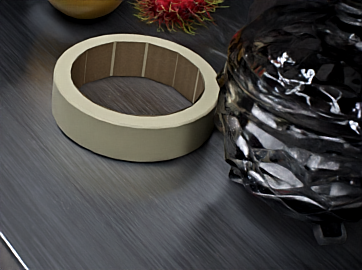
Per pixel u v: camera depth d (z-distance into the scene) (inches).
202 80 19.71
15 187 17.78
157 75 21.15
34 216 17.14
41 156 18.64
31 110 19.93
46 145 18.95
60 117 19.22
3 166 18.27
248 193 18.23
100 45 20.52
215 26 23.68
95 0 21.95
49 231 16.84
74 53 20.16
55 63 21.57
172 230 17.15
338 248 17.12
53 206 17.42
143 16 23.80
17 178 18.01
